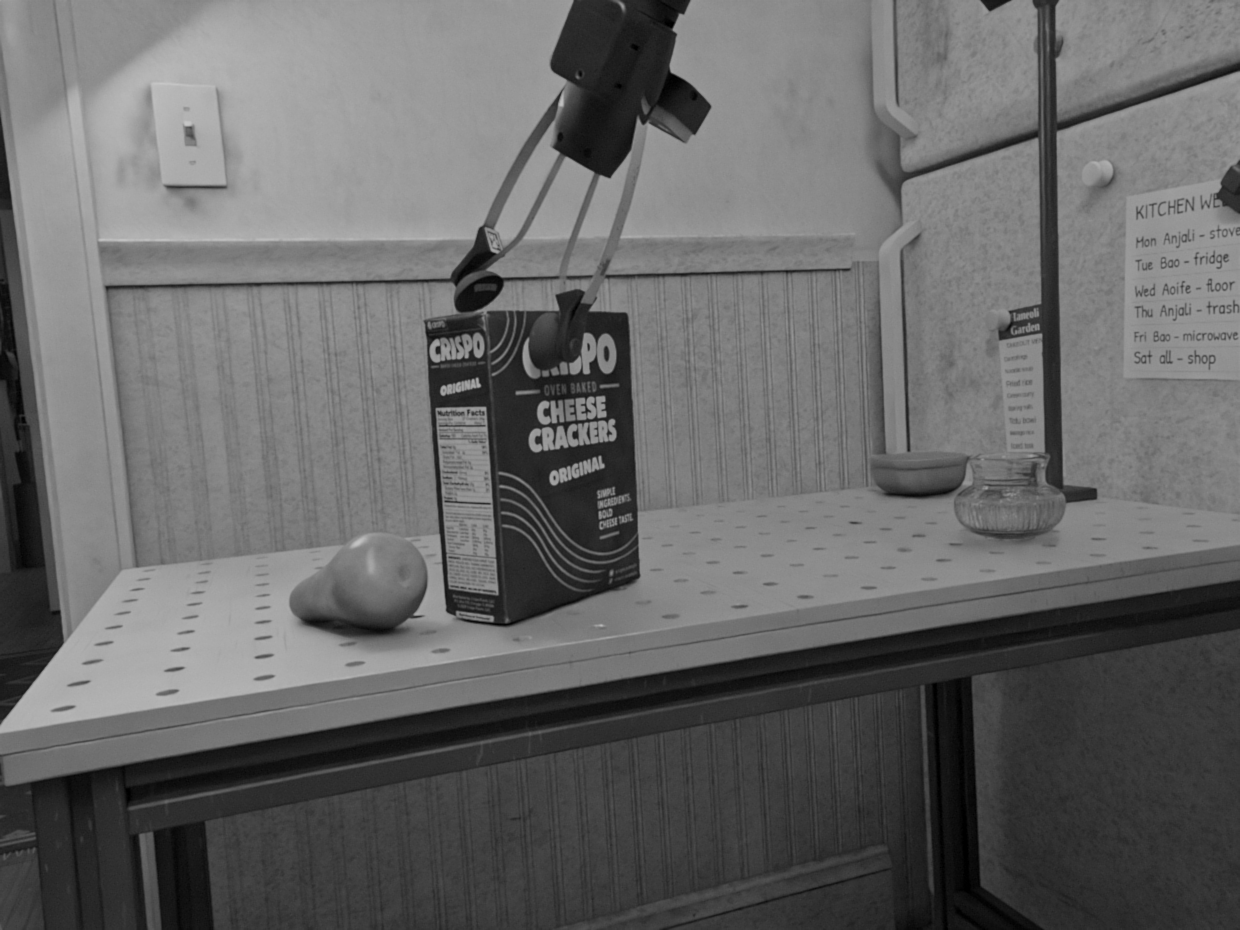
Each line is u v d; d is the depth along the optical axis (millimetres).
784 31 1487
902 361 1455
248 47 1234
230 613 797
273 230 1256
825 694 722
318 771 611
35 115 1151
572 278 1395
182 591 901
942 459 1185
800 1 1493
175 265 1211
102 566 1200
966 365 1390
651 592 776
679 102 694
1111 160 1144
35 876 2063
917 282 1471
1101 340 1176
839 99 1526
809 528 1036
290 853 1308
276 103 1249
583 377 755
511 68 1348
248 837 1289
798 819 1576
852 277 1553
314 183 1269
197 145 1216
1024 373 1290
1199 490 1077
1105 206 1156
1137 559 794
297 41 1253
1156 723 1155
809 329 1532
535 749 653
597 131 657
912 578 771
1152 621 826
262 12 1238
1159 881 1174
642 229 1427
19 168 1147
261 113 1244
